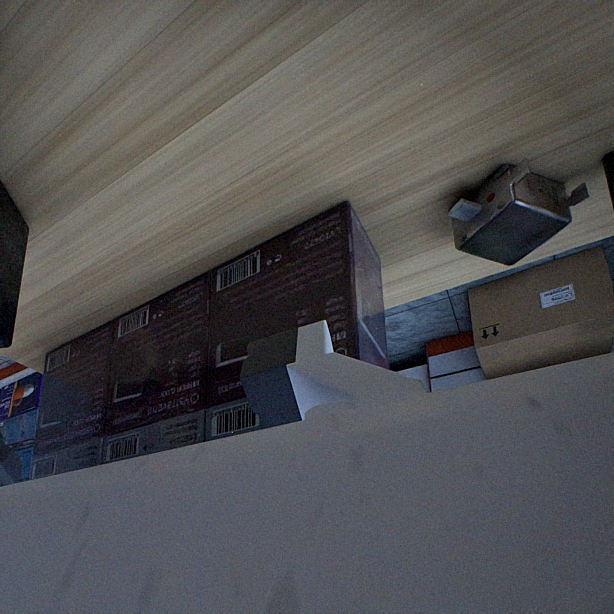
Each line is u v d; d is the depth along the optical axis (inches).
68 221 13.37
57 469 18.04
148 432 15.21
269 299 13.25
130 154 11.29
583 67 9.17
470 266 14.61
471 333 79.07
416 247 13.91
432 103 9.92
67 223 13.45
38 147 11.19
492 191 11.47
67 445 18.02
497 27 8.59
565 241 13.49
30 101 10.15
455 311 74.36
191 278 15.58
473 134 10.54
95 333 18.53
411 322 77.62
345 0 8.28
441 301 72.04
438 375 80.73
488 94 9.71
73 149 11.21
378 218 12.91
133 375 16.38
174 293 15.97
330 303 11.93
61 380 19.35
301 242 12.98
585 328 60.63
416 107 10.01
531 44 8.83
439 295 70.68
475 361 77.61
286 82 9.61
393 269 14.85
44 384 20.16
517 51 8.94
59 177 11.98
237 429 12.91
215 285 14.78
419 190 12.00
